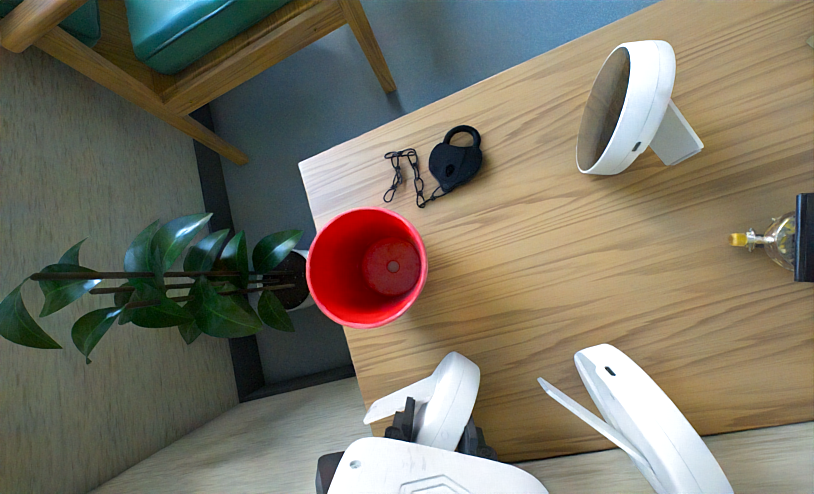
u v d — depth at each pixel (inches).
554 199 10.99
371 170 13.43
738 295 9.06
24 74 24.80
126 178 29.73
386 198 13.00
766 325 8.77
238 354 33.96
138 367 24.64
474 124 12.33
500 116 12.06
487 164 11.92
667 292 9.58
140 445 22.84
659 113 7.13
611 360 7.53
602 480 8.41
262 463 15.96
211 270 22.04
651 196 10.11
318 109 39.91
